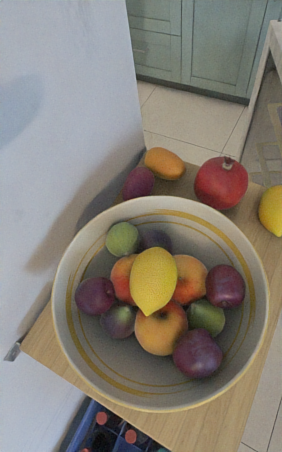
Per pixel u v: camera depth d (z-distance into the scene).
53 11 0.299
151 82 1.990
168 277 0.340
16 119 0.308
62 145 0.389
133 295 0.347
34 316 0.485
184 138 1.718
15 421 0.564
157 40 1.646
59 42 0.321
